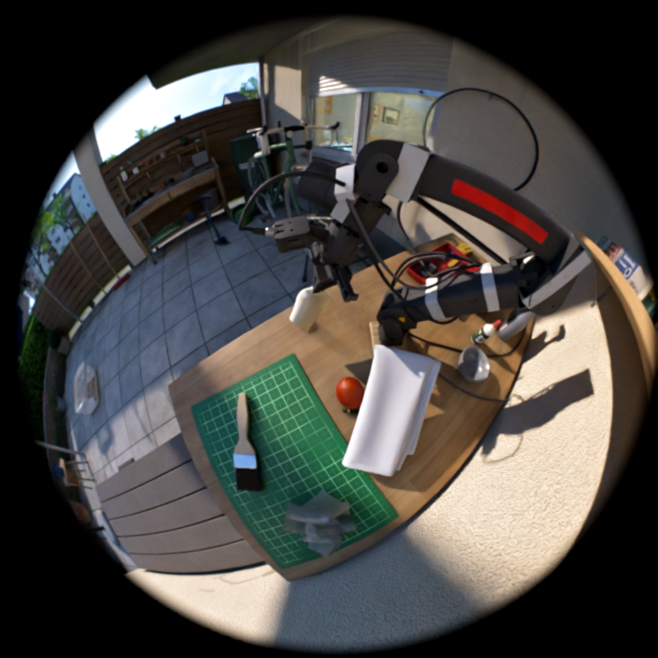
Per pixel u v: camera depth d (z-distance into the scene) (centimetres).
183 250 182.6
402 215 116.1
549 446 14.3
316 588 13.7
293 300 146.2
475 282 21.5
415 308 27.4
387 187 14.8
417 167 12.0
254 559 25.6
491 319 51.3
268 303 144.0
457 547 12.0
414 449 30.5
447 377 41.5
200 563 18.3
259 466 30.4
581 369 16.1
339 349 44.0
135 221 109.7
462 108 30.9
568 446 9.9
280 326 46.1
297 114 106.3
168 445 40.8
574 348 21.6
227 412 35.1
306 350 43.5
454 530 16.3
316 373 41.0
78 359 92.7
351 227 21.3
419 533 21.1
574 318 26.3
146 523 19.8
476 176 10.1
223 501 25.3
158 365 111.9
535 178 30.8
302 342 44.4
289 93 84.4
